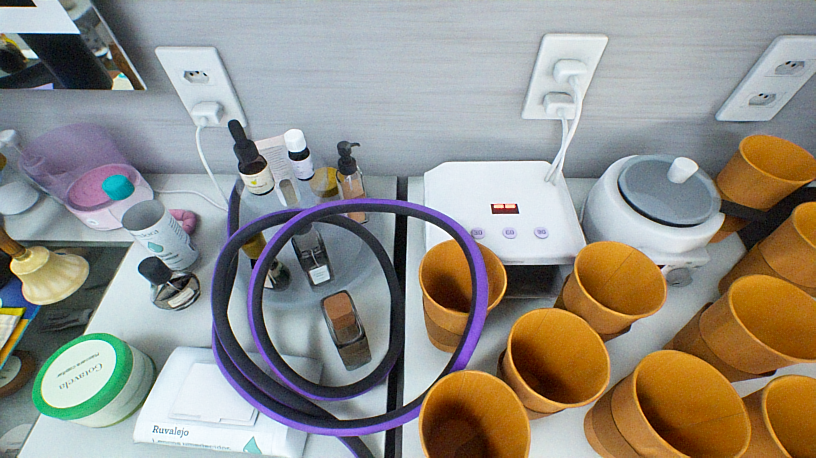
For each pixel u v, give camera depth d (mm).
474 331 342
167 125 593
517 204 504
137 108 568
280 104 559
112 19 464
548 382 441
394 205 421
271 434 393
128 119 585
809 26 458
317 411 402
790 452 361
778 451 297
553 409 342
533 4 443
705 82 520
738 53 486
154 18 462
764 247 465
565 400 386
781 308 391
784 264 440
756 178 480
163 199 642
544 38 469
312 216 418
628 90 531
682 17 452
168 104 561
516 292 527
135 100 557
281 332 504
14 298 532
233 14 457
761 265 465
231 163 657
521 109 559
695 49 483
